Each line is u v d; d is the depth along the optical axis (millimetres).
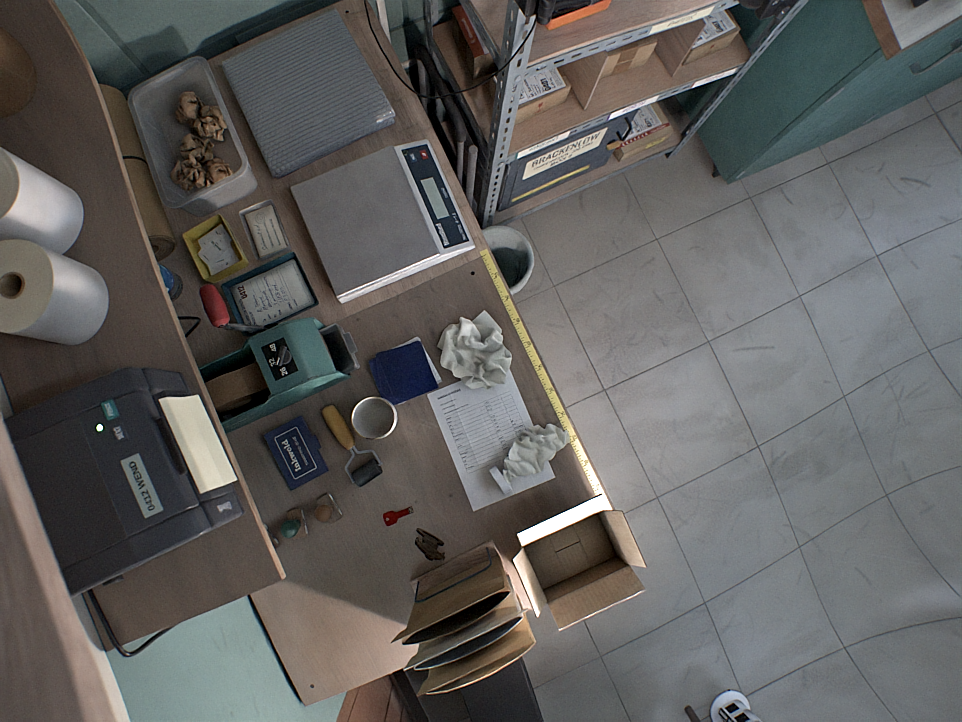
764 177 1871
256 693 831
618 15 941
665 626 1730
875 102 1524
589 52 971
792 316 1825
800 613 1732
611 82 1287
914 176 1875
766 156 1595
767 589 1740
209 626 805
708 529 1759
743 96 1502
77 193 618
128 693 574
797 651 1720
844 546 1752
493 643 748
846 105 1386
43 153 622
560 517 878
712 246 1846
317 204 975
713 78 1322
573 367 1807
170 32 977
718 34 1228
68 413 462
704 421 1791
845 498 1768
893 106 1720
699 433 1788
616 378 1803
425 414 993
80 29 906
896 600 1737
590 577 924
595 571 940
